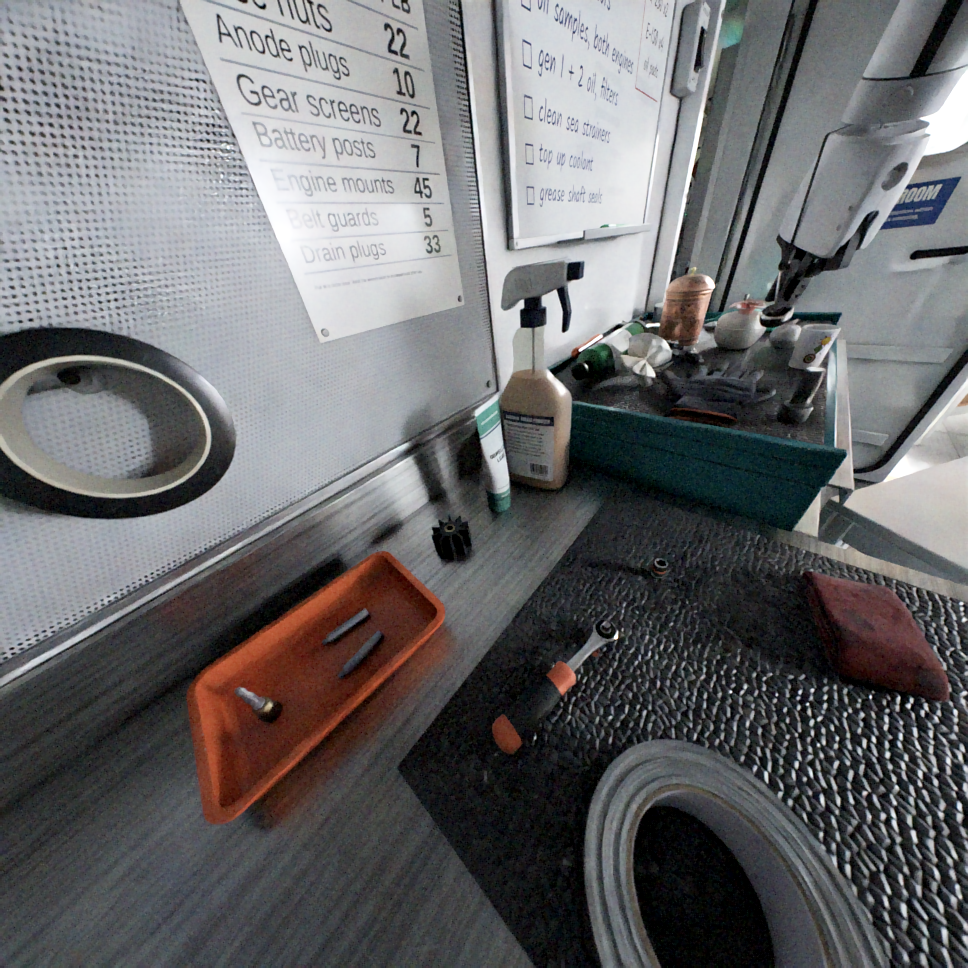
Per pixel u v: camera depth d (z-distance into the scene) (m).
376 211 0.306
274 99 0.231
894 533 0.402
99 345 0.172
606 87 0.516
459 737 0.248
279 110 0.235
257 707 0.258
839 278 1.376
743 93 1.269
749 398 0.438
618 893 0.150
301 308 0.299
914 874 0.174
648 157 0.692
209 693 0.283
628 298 0.874
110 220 0.204
